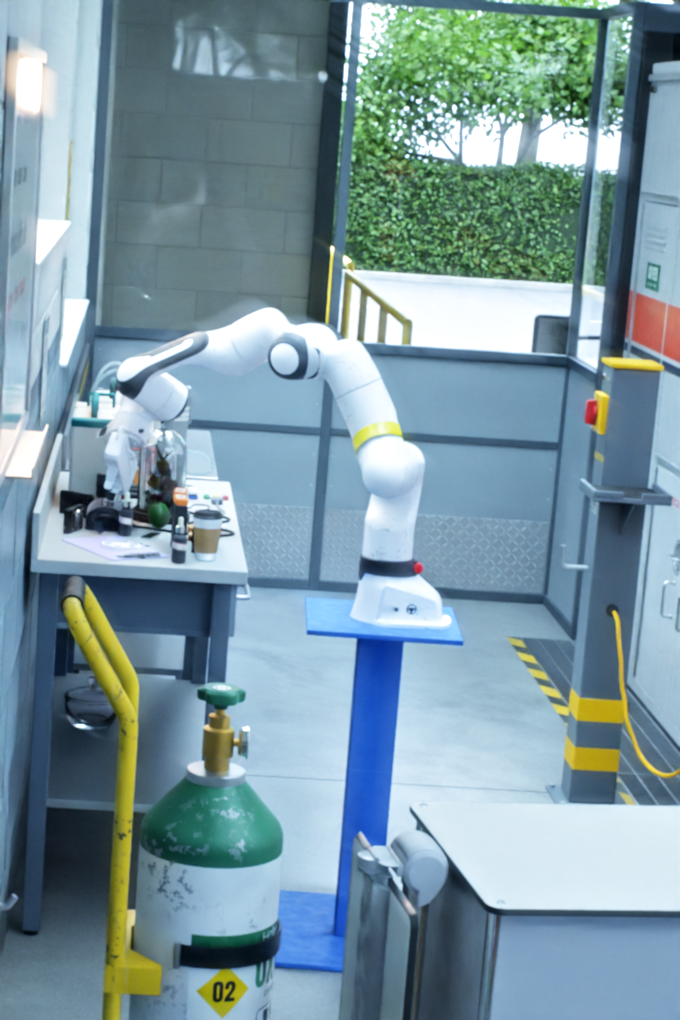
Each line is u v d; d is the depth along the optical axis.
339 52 11.642
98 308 11.032
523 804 3.206
